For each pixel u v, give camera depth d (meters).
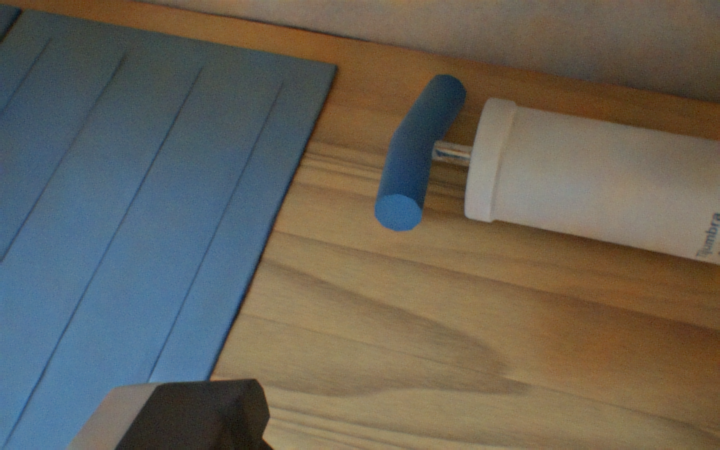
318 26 0.515
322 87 0.481
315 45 0.506
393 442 0.374
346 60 0.498
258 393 0.087
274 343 0.402
